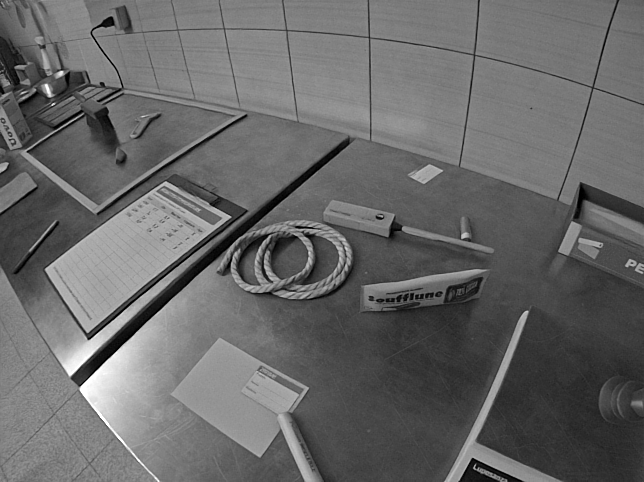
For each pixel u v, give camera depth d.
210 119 0.936
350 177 0.694
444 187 0.653
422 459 0.342
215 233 0.608
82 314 0.502
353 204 0.637
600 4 0.390
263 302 0.504
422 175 0.681
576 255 0.502
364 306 0.471
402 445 0.355
